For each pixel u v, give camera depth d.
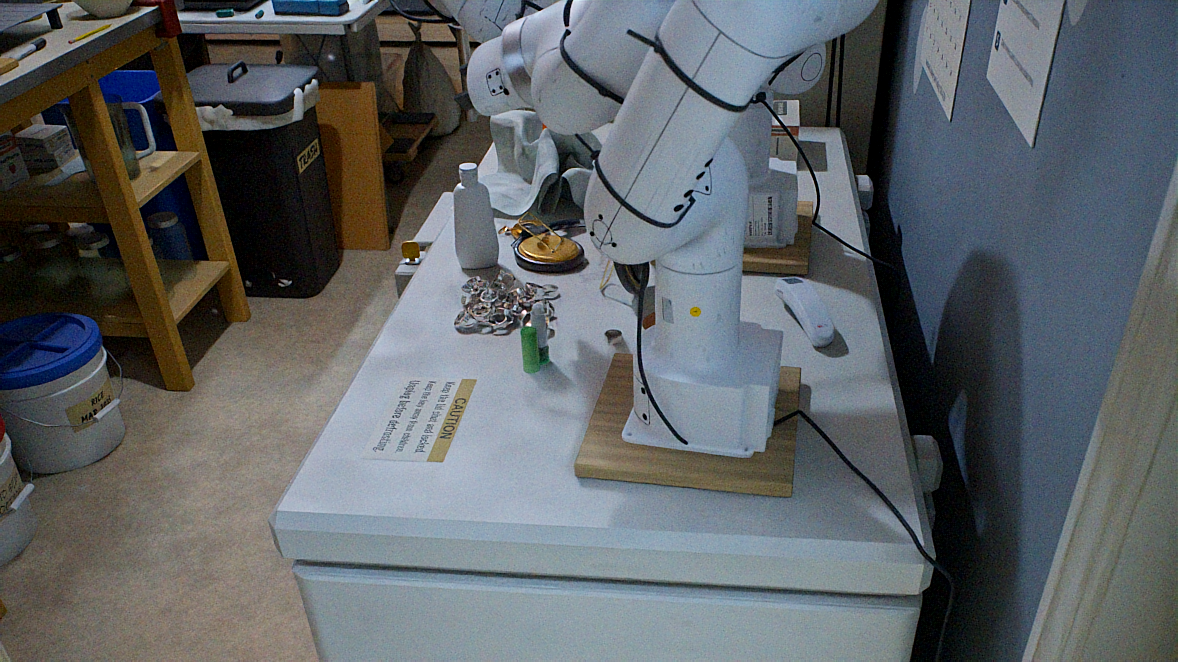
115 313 2.620
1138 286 0.635
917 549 0.871
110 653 1.929
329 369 2.756
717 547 0.885
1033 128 0.923
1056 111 0.868
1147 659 0.742
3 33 2.213
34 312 2.632
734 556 0.885
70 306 2.655
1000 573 0.975
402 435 1.016
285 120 2.757
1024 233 0.946
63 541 2.196
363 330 2.928
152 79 3.023
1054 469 0.832
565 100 0.827
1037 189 0.912
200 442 2.488
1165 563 0.688
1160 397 0.620
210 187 2.737
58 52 2.078
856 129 1.806
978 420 1.085
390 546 0.920
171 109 2.614
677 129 0.689
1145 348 0.634
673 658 0.969
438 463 0.978
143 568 2.121
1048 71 0.888
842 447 0.988
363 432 1.022
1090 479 0.707
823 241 1.369
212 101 2.706
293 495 0.941
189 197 3.050
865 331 1.170
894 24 1.793
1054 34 0.874
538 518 0.909
